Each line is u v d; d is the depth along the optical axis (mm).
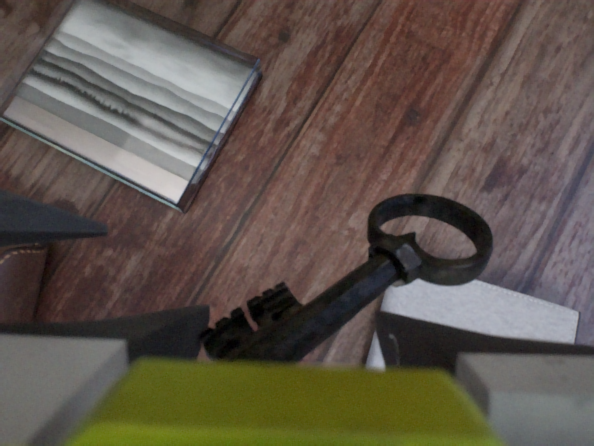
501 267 242
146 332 71
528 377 55
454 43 271
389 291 228
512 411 51
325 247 246
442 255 244
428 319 221
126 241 249
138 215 252
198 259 246
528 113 260
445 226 247
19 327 71
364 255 245
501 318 220
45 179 258
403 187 252
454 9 276
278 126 262
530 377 55
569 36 270
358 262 244
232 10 279
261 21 277
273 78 268
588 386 53
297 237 248
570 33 271
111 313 241
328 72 269
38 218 101
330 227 248
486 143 257
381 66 269
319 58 271
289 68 270
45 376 51
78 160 260
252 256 246
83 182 257
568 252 242
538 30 272
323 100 265
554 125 258
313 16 277
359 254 245
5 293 210
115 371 58
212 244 248
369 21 275
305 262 245
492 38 271
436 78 266
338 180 254
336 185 253
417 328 88
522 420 51
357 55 270
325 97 265
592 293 237
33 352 57
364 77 267
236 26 277
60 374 52
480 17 274
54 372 52
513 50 269
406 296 224
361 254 245
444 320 221
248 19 278
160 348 78
